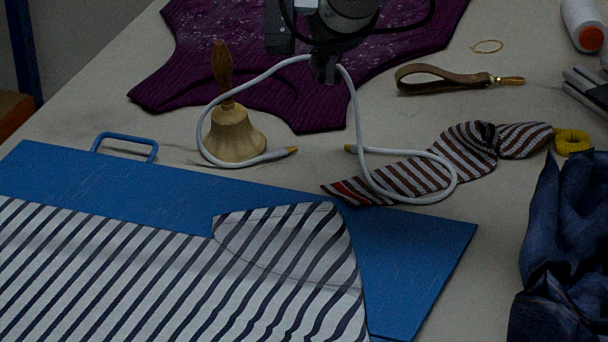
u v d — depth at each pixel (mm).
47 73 3662
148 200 1916
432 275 1761
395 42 2203
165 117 2097
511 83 2117
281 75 2143
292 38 1737
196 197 1916
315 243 1815
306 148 2014
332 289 1742
